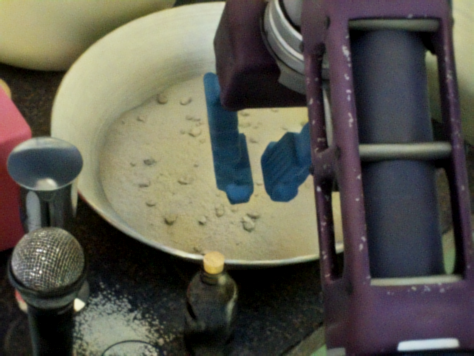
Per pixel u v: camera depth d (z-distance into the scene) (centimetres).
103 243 116.0
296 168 86.4
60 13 124.4
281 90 75.1
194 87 128.6
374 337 60.6
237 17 74.1
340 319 62.9
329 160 63.9
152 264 114.7
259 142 120.7
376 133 63.4
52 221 102.7
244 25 74.0
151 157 120.6
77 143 119.0
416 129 63.7
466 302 61.7
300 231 115.8
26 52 127.9
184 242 115.1
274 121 123.3
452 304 61.5
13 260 93.4
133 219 116.6
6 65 131.4
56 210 102.0
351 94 62.4
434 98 129.6
